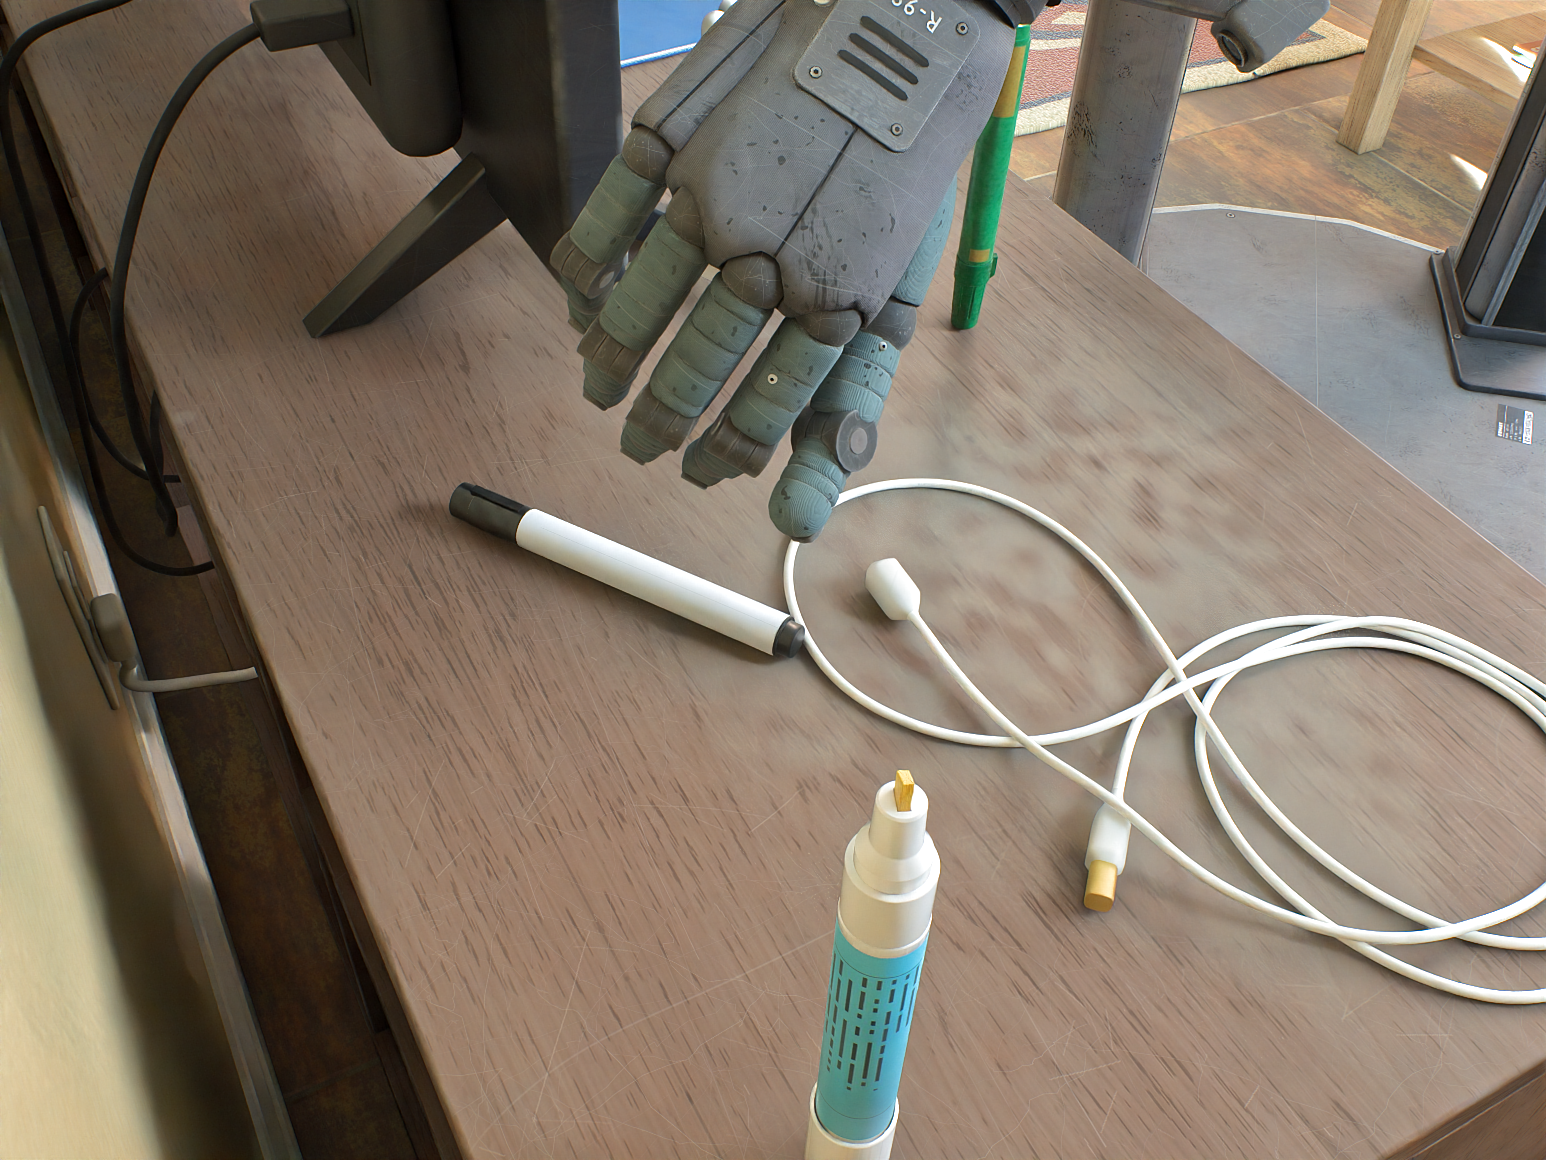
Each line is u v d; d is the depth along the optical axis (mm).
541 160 538
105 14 837
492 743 465
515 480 557
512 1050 391
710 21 554
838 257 360
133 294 638
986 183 580
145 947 598
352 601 509
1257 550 542
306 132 746
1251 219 1354
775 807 451
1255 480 571
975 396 604
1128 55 1115
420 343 618
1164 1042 398
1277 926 426
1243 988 411
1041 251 686
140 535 1370
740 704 480
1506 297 1187
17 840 374
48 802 459
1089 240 694
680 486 558
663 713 476
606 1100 382
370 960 696
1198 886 435
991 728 476
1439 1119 385
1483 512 1066
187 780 1169
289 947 1064
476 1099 381
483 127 589
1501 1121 431
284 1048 1008
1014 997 407
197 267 654
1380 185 1918
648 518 544
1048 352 628
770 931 419
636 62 811
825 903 427
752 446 386
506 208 597
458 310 637
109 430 1479
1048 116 2006
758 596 516
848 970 284
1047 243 691
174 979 678
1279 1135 380
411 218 618
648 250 367
